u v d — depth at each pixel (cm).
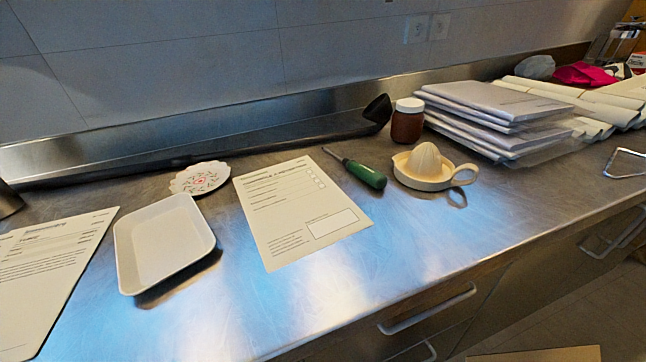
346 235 42.7
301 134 78.7
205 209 51.5
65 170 70.5
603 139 62.3
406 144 68.1
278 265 38.7
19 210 56.1
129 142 72.8
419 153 51.4
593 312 108.5
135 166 63.9
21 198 57.8
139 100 69.8
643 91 76.1
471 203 47.1
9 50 56.0
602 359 94.7
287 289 35.4
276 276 37.2
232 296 35.1
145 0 59.4
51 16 55.5
